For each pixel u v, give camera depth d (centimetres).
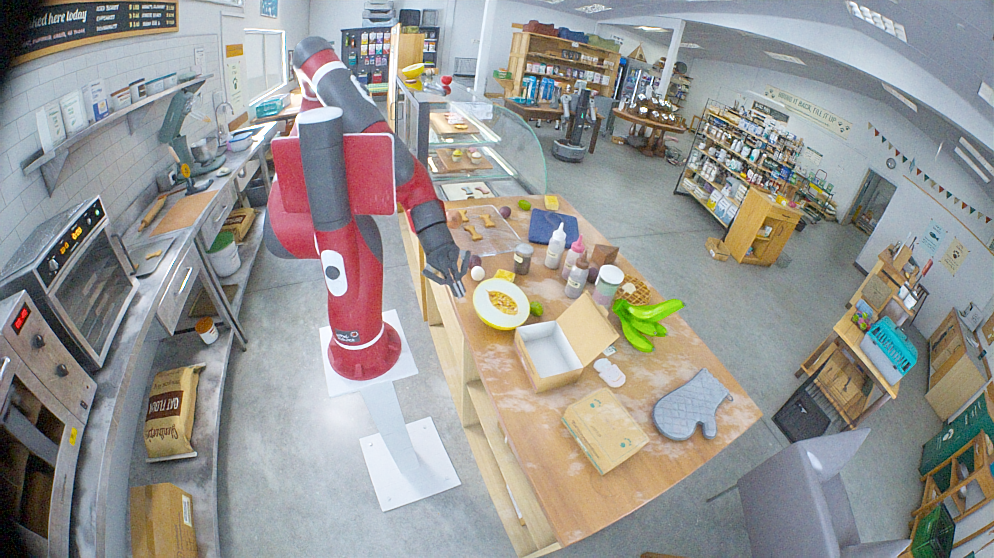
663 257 323.4
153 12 65.3
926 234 314.1
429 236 71.5
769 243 332.0
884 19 167.3
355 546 103.6
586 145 602.9
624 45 919.6
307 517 106.3
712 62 970.1
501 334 94.9
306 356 171.3
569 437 73.7
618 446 66.1
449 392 175.3
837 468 93.0
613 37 885.8
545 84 507.4
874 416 191.6
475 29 734.5
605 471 65.0
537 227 140.6
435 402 168.9
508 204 156.5
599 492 63.8
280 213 59.3
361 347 72.7
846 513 87.0
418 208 70.2
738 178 377.3
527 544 112.3
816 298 330.9
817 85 650.2
